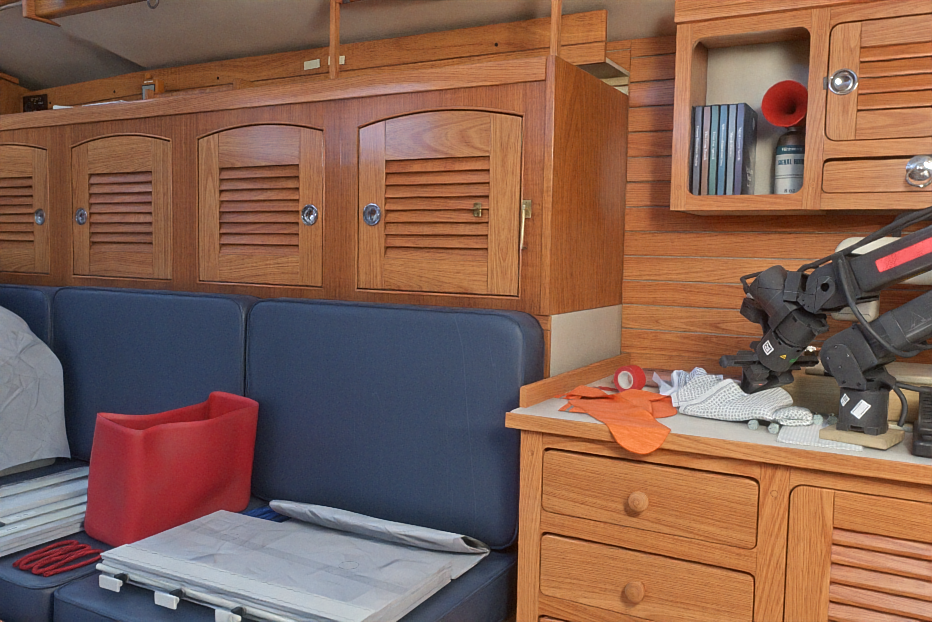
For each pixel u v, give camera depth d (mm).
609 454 1243
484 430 1462
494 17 1780
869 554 1084
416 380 1526
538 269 1500
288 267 1794
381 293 1675
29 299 2102
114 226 2076
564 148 1514
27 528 1448
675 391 1435
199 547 1357
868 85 1404
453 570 1361
